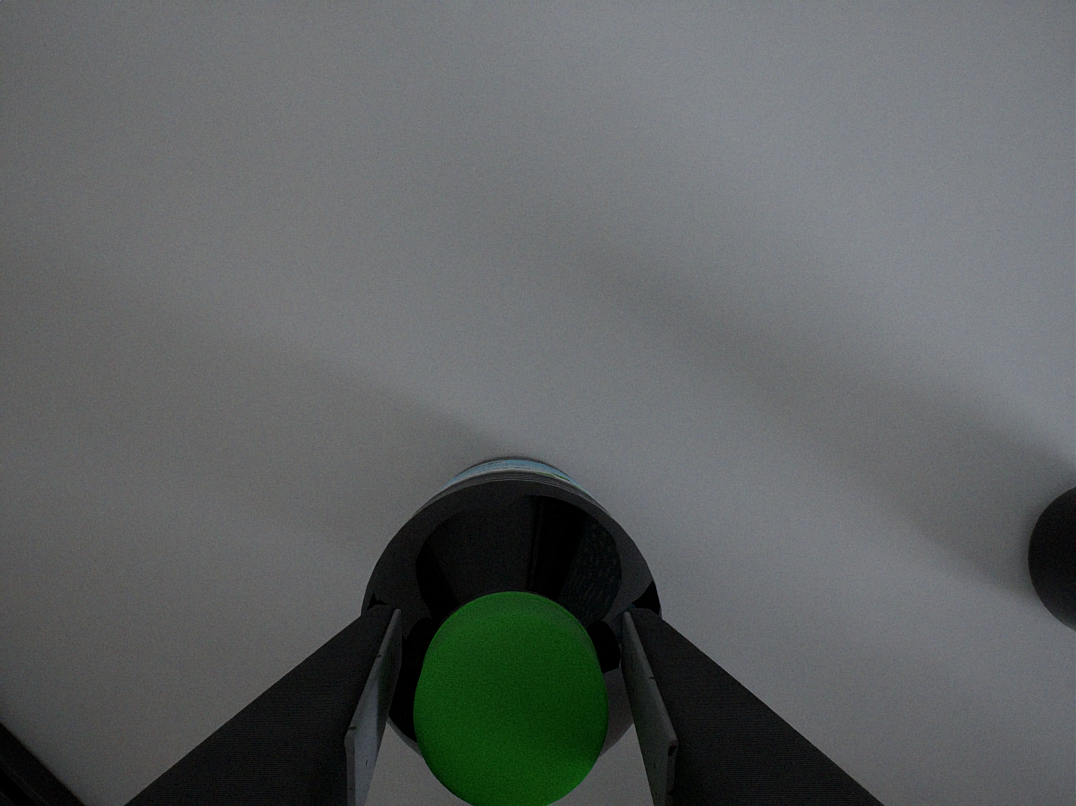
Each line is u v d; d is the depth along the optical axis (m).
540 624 0.114
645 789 0.313
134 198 0.316
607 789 0.313
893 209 0.323
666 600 0.316
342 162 0.318
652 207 0.321
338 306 0.316
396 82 0.320
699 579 0.316
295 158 0.318
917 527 0.319
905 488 0.319
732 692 0.110
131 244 0.315
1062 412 0.322
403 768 0.311
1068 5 0.327
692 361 0.319
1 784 0.292
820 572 0.318
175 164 0.317
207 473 0.313
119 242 0.315
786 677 0.316
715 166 0.322
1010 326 0.322
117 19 0.318
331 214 0.318
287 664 0.312
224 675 0.311
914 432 0.320
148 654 0.311
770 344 0.320
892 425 0.320
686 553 0.317
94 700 0.310
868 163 0.323
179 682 0.311
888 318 0.321
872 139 0.323
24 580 0.310
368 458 0.315
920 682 0.317
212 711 0.311
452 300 0.318
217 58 0.318
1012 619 0.319
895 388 0.320
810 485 0.319
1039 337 0.322
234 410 0.314
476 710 0.112
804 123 0.323
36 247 0.314
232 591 0.312
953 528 0.319
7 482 0.311
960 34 0.326
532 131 0.320
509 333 0.318
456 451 0.316
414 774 0.312
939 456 0.320
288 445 0.314
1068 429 0.322
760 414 0.319
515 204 0.319
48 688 0.309
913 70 0.325
